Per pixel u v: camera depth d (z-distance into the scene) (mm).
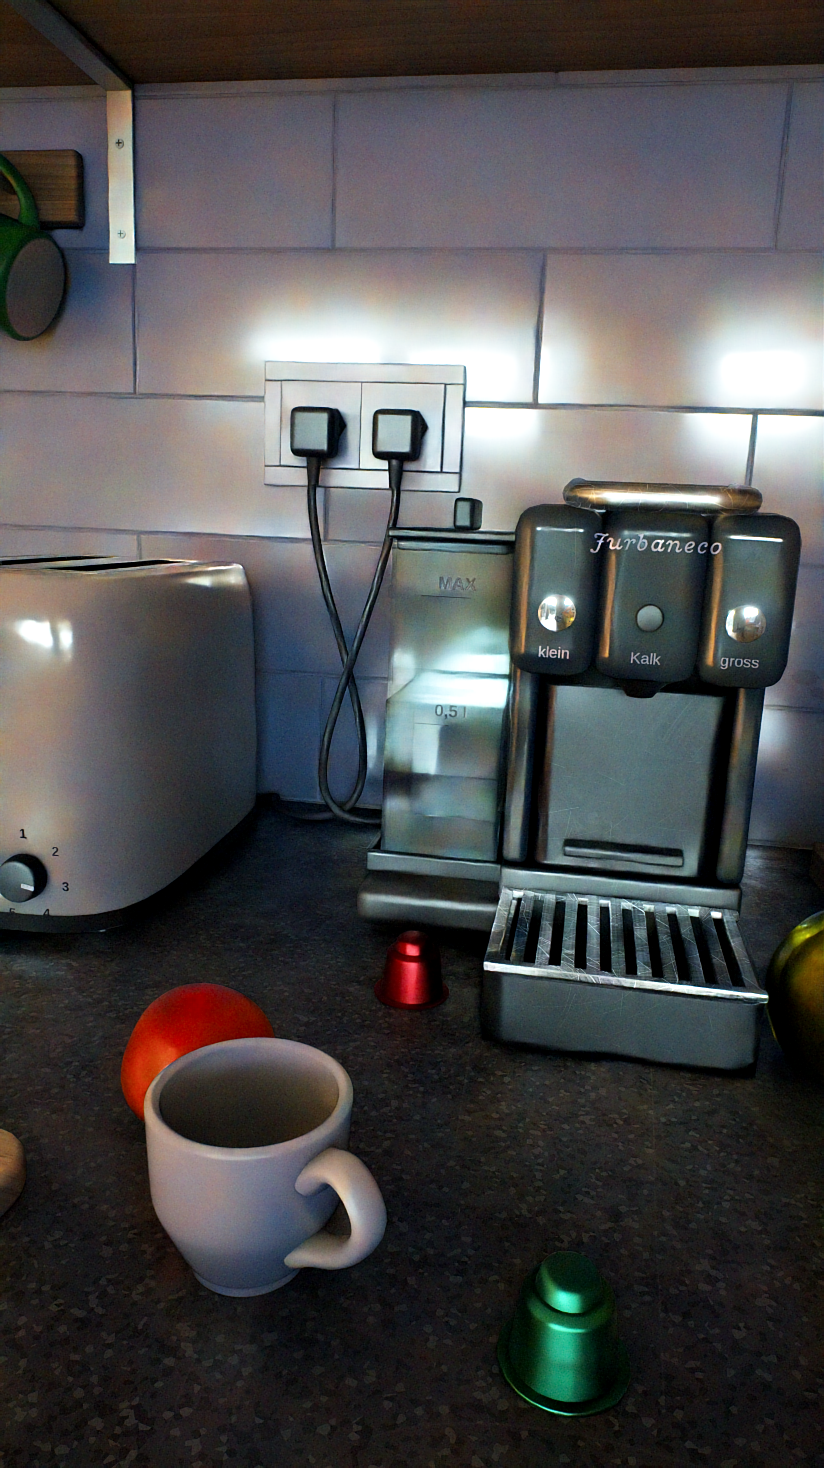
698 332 665
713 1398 260
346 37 615
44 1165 340
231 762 647
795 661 697
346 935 538
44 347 746
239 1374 261
